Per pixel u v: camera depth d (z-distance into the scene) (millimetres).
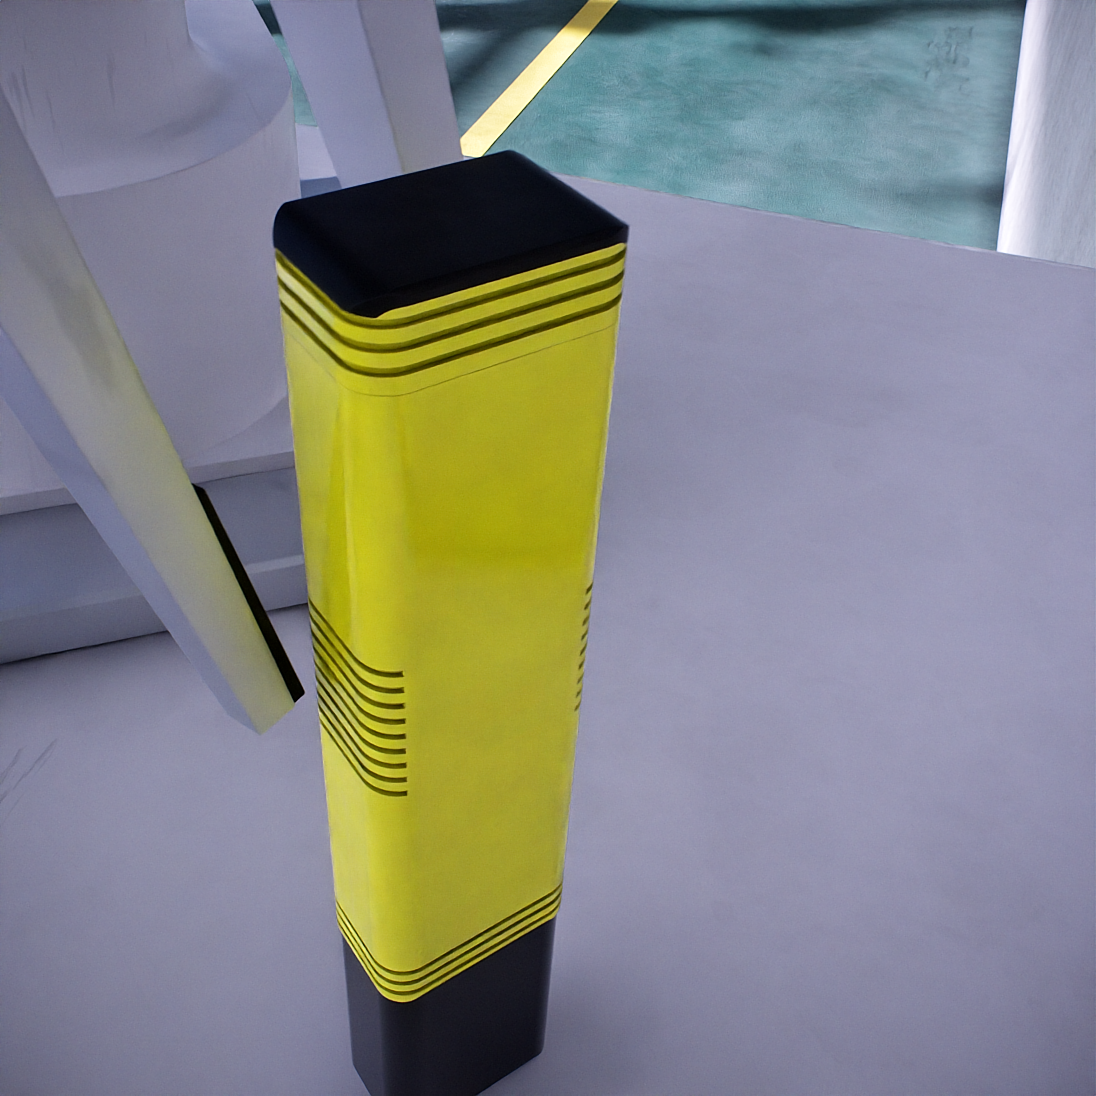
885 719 280
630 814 257
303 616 295
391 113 134
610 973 230
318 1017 221
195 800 254
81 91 266
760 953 234
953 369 391
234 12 339
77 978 224
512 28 2350
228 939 231
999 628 304
